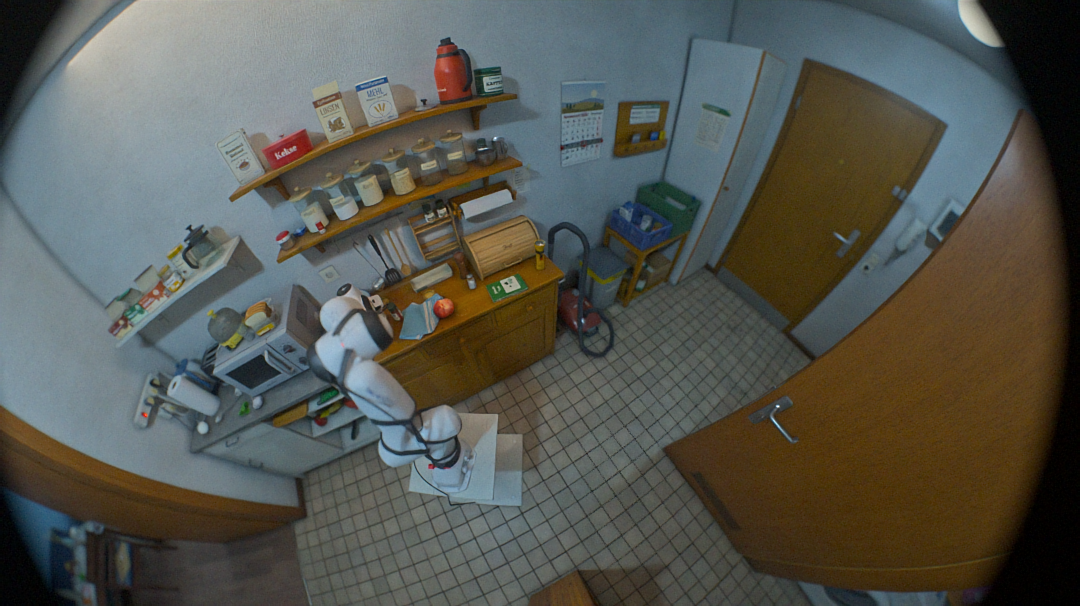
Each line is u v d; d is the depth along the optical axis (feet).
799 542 1.834
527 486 4.574
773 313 6.119
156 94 0.929
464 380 5.205
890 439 0.935
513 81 3.108
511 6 2.308
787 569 2.044
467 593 3.292
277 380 2.995
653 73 3.865
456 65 2.286
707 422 4.918
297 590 2.927
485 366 5.181
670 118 4.880
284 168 2.012
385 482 4.669
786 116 3.707
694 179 5.377
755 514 2.608
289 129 2.166
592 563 3.528
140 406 1.658
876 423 1.072
